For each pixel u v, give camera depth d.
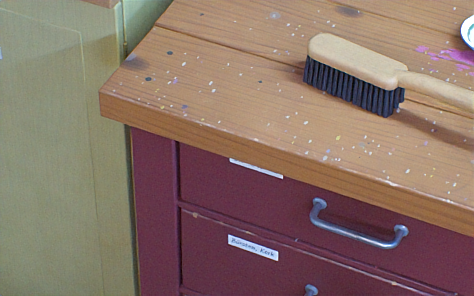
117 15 1.591
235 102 1.435
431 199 1.320
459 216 1.318
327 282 1.571
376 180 1.339
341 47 1.424
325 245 1.526
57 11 1.632
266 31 1.543
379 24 1.559
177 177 1.575
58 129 1.789
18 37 1.698
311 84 1.461
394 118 1.416
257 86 1.458
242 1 1.594
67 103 1.742
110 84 1.457
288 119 1.412
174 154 1.541
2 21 1.691
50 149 1.829
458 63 1.498
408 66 1.492
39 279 2.074
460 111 1.427
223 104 1.431
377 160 1.360
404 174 1.343
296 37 1.535
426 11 1.583
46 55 1.696
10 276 2.109
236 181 1.524
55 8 1.630
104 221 1.889
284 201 1.508
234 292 1.673
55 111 1.766
